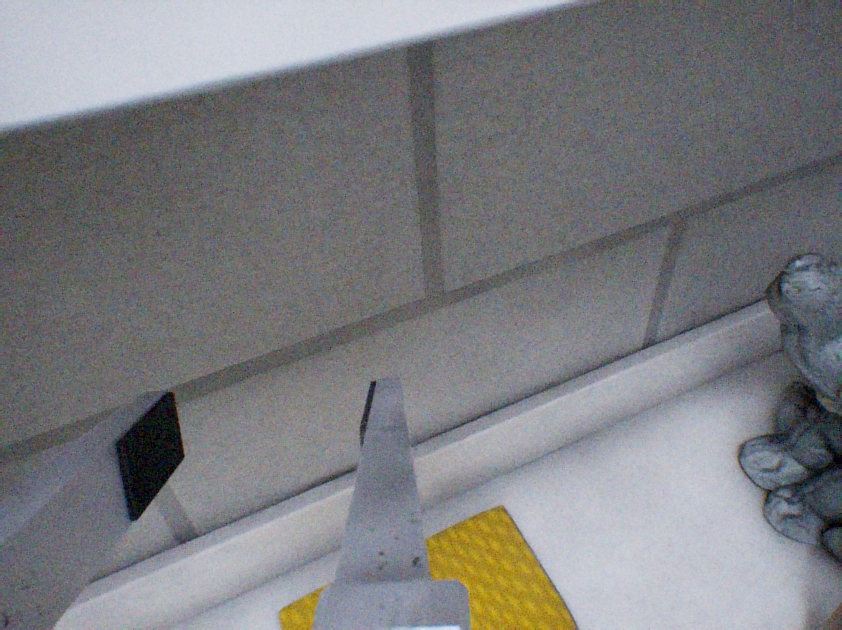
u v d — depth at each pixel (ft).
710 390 2.187
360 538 0.353
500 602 1.668
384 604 0.284
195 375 1.329
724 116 1.539
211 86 0.231
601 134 1.405
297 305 1.333
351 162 1.186
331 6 0.231
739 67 1.463
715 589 1.688
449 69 1.154
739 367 2.241
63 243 1.049
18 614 0.384
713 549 1.769
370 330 1.472
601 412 2.015
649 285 1.838
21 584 0.388
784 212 1.903
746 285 2.063
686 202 1.673
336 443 1.658
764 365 2.255
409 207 1.306
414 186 1.280
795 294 1.316
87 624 1.549
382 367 1.561
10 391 1.170
